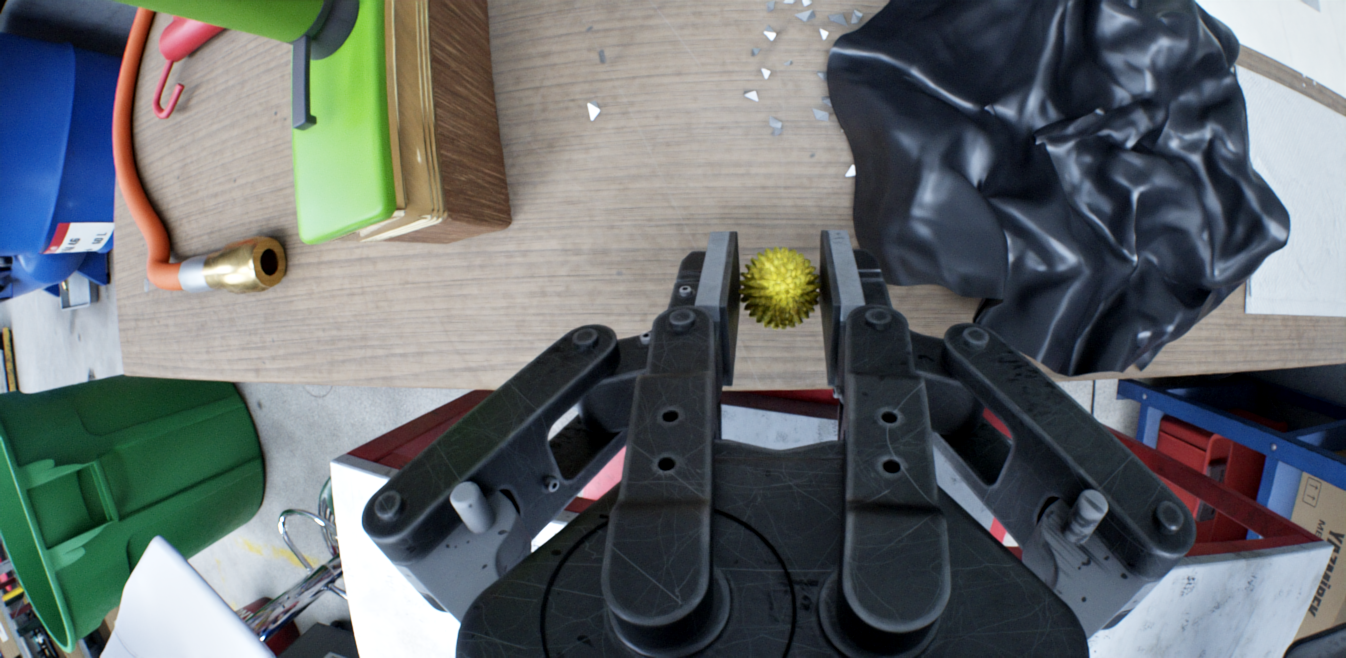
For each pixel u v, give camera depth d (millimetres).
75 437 602
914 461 68
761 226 192
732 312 125
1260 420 745
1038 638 50
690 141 190
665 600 54
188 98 204
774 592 62
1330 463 391
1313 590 240
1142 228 157
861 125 168
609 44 187
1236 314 177
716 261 126
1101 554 63
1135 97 131
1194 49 112
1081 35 140
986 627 53
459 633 61
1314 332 171
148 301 224
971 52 150
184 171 210
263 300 214
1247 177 125
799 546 66
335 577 997
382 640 300
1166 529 55
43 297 1291
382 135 115
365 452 306
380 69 114
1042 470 75
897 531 57
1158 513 57
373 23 110
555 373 97
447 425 397
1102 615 56
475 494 76
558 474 98
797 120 186
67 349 1295
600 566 67
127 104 200
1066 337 149
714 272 122
